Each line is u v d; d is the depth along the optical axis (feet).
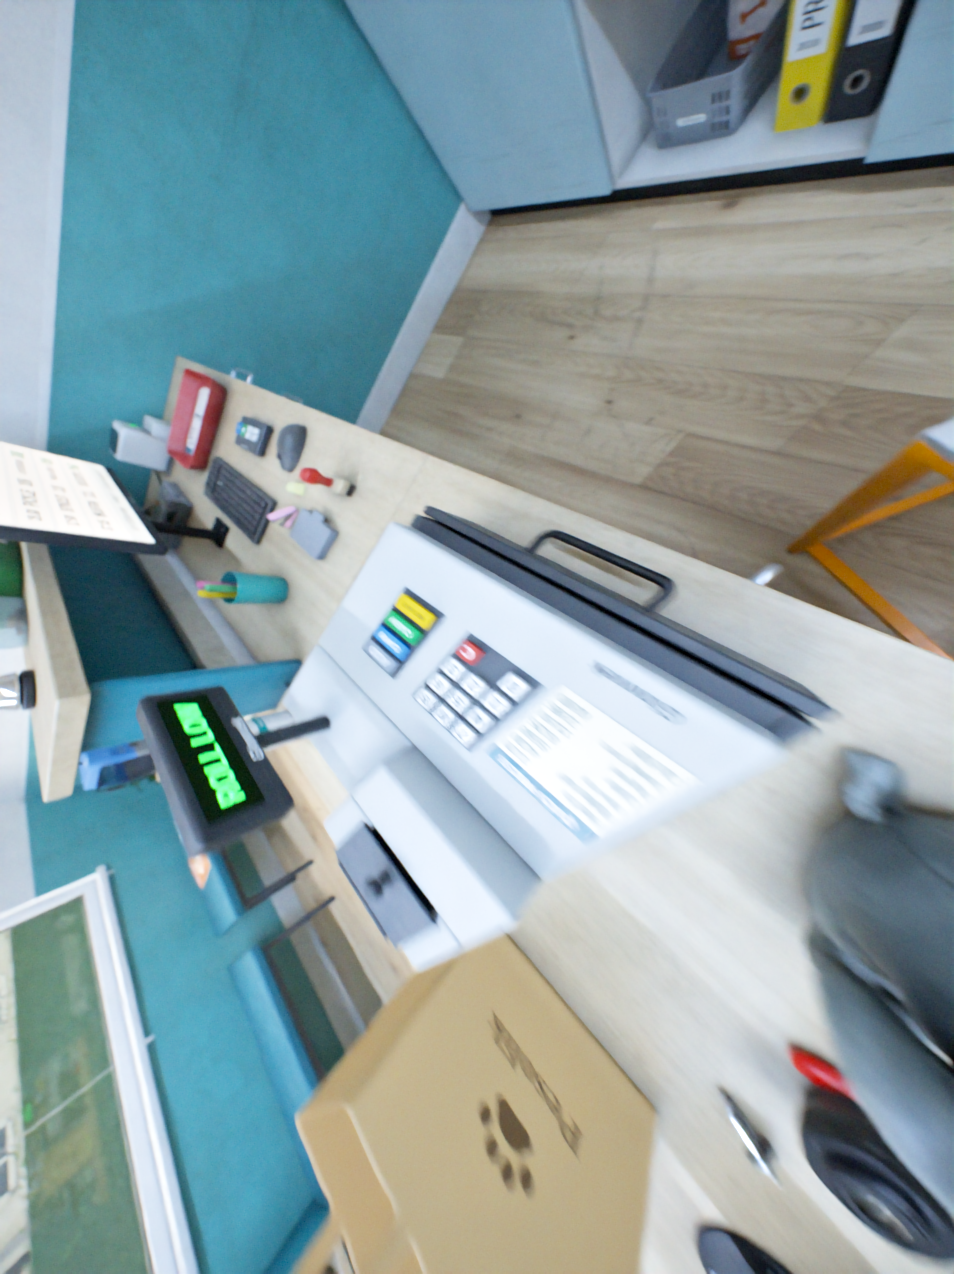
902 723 0.765
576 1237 0.814
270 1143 4.566
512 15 2.239
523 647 0.826
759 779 0.909
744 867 0.931
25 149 2.336
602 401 3.413
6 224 2.487
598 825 0.732
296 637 2.233
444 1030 1.046
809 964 0.861
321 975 6.168
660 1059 1.059
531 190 3.335
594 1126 0.986
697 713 0.628
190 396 3.089
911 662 0.756
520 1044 1.083
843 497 2.478
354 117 3.016
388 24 2.571
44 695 1.549
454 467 1.466
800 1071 0.842
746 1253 0.932
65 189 2.516
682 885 1.016
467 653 0.897
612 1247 0.821
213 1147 4.387
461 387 4.394
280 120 2.816
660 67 2.566
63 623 1.657
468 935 0.777
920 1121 0.397
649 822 0.681
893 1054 0.438
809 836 0.856
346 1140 1.005
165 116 2.530
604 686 0.721
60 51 2.180
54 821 6.574
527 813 0.830
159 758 0.925
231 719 1.095
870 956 0.609
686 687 0.680
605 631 0.821
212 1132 4.472
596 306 3.426
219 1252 3.868
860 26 1.860
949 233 2.186
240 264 3.262
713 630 0.959
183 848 6.770
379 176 3.358
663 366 3.106
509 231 3.958
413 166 3.440
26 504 1.754
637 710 0.685
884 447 2.361
